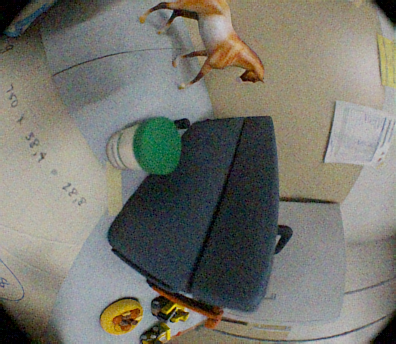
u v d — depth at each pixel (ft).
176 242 0.309
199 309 0.257
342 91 0.609
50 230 0.208
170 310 0.518
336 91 0.644
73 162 0.294
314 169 1.241
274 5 0.389
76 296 0.207
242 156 0.483
